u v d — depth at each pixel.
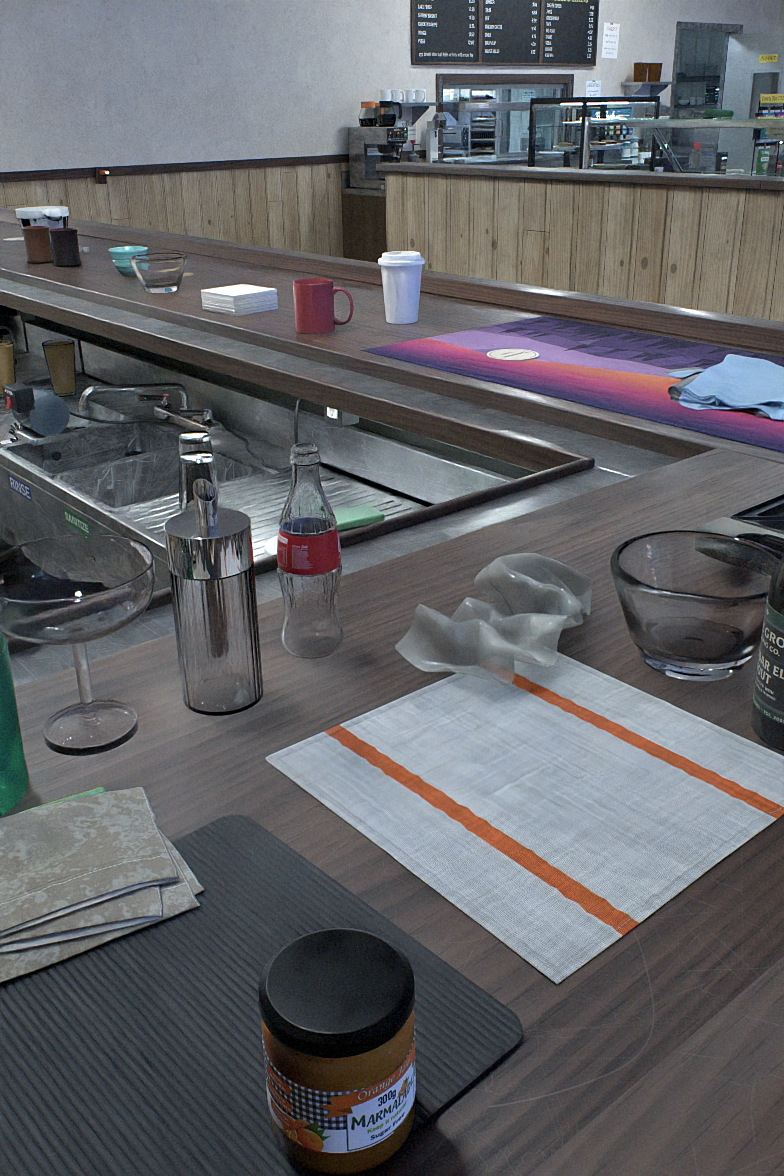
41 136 6.709
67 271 3.034
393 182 4.710
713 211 3.553
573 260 4.060
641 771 0.721
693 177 3.534
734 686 0.825
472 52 8.628
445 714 0.793
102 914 0.585
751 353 1.897
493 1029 0.520
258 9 7.373
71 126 6.808
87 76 6.777
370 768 0.730
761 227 3.437
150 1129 0.473
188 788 0.714
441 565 1.052
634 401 1.609
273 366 2.000
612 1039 0.517
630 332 2.088
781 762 0.728
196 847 0.652
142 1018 0.530
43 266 3.142
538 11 8.936
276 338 2.116
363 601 0.979
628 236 3.839
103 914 0.585
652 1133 0.449
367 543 1.183
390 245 4.840
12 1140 0.469
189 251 3.363
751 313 3.548
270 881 0.623
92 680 0.852
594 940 0.577
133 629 0.998
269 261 3.062
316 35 7.716
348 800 0.697
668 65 10.184
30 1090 0.492
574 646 0.891
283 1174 0.451
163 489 2.501
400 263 2.150
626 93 9.894
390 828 0.669
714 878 0.622
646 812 0.680
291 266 2.978
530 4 8.859
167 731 0.780
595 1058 0.507
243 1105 0.483
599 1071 0.500
